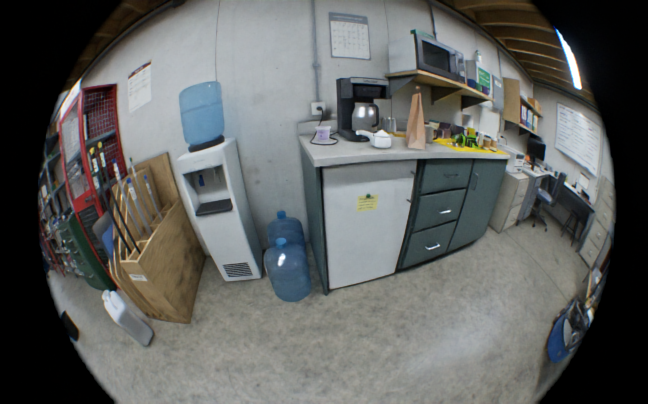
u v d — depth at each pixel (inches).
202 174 38.92
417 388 22.45
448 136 45.55
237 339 35.01
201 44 28.71
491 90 46.04
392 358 30.61
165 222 37.66
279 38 34.38
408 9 32.57
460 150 35.30
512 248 51.23
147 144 36.83
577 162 30.25
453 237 49.20
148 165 38.90
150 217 36.75
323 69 41.47
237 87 38.73
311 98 44.95
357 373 28.55
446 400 17.07
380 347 33.62
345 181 33.79
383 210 38.90
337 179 33.26
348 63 41.66
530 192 51.51
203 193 41.12
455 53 30.23
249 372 27.74
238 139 45.61
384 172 34.66
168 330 31.59
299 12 30.90
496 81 45.70
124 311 20.52
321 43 37.39
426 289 46.01
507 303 32.82
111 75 17.36
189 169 33.23
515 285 36.76
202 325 36.45
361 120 36.87
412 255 47.11
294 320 41.33
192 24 23.58
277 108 44.30
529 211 56.10
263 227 60.17
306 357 32.58
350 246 41.60
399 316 40.21
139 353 20.05
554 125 45.62
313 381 27.28
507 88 48.56
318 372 29.26
